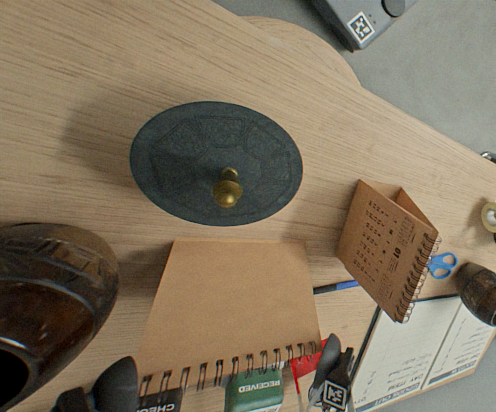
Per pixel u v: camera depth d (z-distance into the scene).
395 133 0.319
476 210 0.472
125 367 0.148
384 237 0.279
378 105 0.293
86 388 0.240
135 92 0.188
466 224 0.471
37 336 0.134
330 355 0.205
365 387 0.469
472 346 0.657
